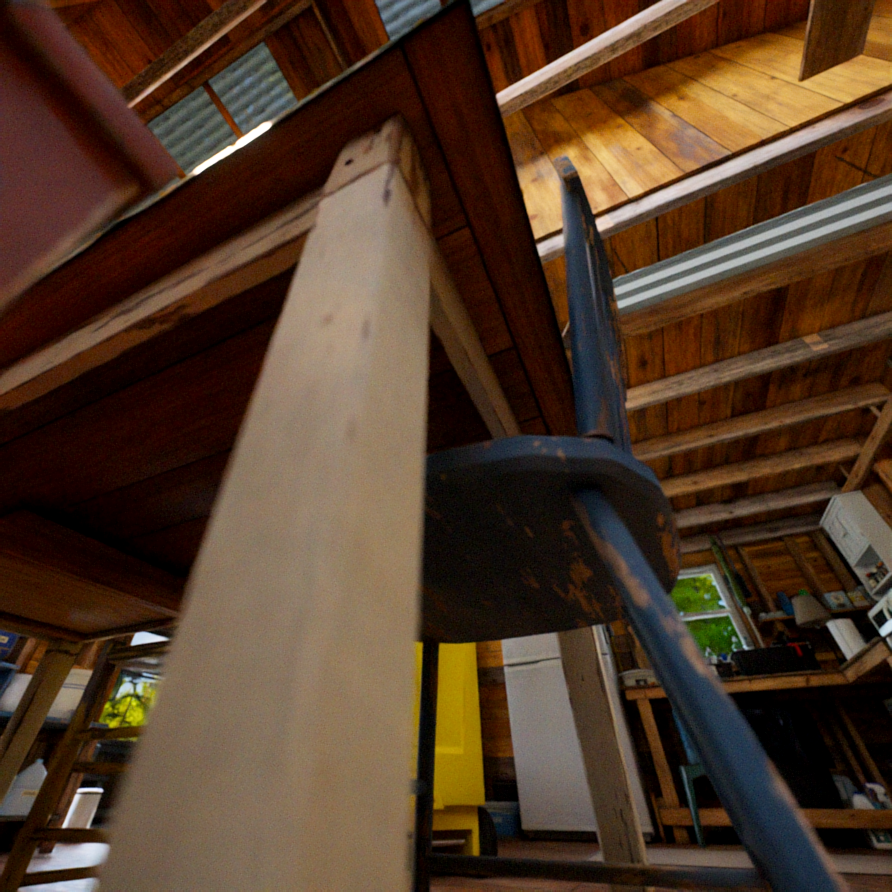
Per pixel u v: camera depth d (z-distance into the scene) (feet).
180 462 2.640
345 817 0.302
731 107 6.334
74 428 2.395
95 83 0.533
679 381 8.621
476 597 1.649
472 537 1.268
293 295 0.759
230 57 10.502
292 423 0.517
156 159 0.593
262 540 0.417
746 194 6.149
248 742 0.301
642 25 4.433
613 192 6.343
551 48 9.207
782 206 6.274
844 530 10.839
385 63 1.208
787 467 10.465
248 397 2.213
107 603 3.641
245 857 0.258
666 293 5.982
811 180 6.013
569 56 4.885
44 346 1.908
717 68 7.269
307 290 0.744
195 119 11.073
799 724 9.230
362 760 0.335
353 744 0.330
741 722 0.652
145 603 3.479
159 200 1.510
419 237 1.007
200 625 0.387
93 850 8.072
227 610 0.383
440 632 1.997
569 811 9.475
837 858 6.547
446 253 1.630
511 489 1.071
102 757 16.926
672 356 8.408
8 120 0.441
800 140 5.313
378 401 0.544
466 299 1.781
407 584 0.483
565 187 1.721
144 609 3.759
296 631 0.338
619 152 6.997
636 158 6.645
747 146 5.598
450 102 1.276
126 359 2.020
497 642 15.382
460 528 1.225
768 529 13.290
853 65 5.647
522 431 2.425
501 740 13.555
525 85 4.952
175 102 10.687
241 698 0.324
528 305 1.804
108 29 9.505
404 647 0.440
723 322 7.807
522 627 1.941
